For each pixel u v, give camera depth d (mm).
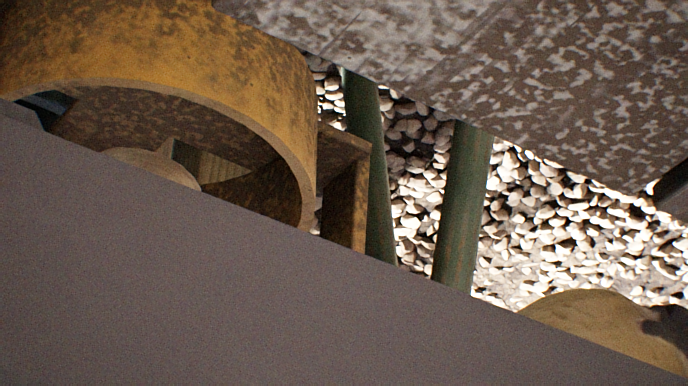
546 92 587
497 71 579
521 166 1829
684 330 128
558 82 582
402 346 57
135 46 799
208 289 55
